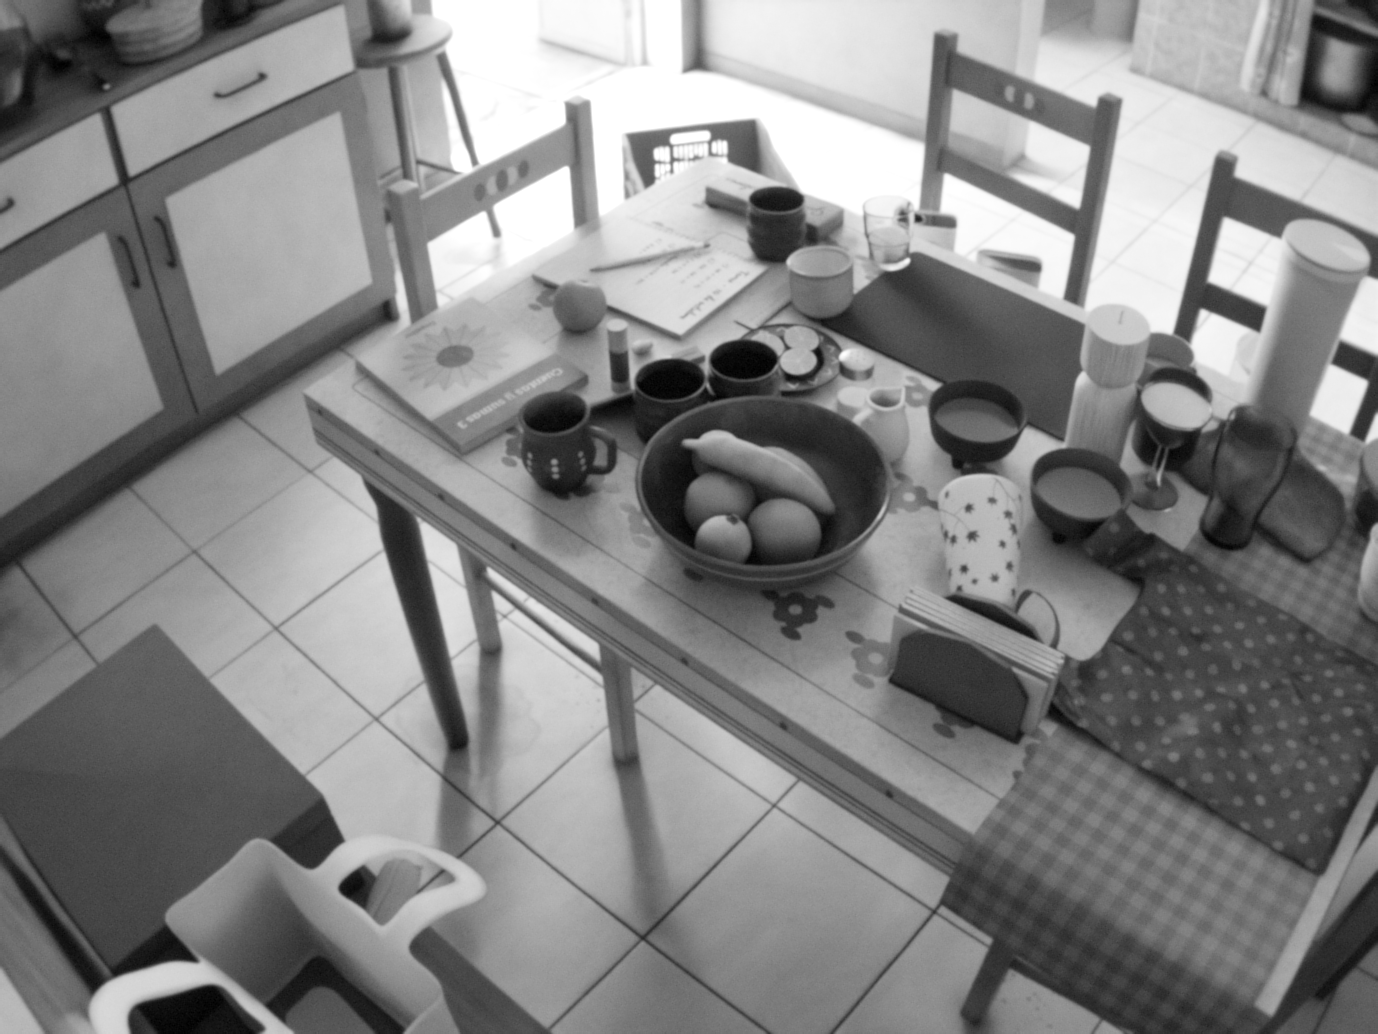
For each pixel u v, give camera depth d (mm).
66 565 2313
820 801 1910
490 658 2136
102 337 2227
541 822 1888
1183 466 1325
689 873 1818
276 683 2093
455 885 1111
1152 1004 914
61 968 921
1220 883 952
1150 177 3447
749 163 3322
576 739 2007
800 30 3639
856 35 3508
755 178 1783
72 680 2089
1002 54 3205
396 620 2203
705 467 1263
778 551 1183
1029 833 999
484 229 3220
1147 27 3919
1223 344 2809
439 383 1454
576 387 1456
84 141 1990
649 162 3251
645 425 1342
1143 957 916
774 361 1371
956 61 1907
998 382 1455
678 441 1286
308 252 2563
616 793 1928
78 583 2275
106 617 2207
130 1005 860
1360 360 1619
